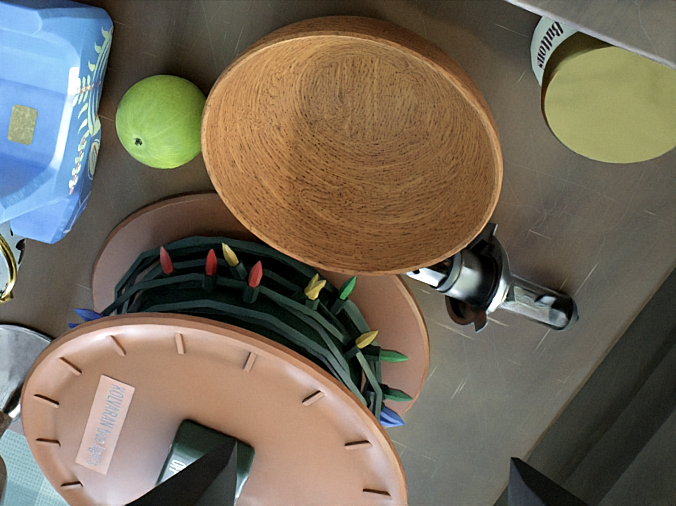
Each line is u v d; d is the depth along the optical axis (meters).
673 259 0.450
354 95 0.436
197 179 0.496
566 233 0.457
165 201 0.505
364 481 0.450
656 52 0.274
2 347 0.593
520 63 0.416
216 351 0.429
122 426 0.471
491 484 0.562
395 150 0.443
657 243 0.447
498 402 0.527
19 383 0.586
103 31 0.440
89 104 0.445
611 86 0.357
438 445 0.557
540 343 0.497
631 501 0.548
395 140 0.442
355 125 0.444
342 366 0.485
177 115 0.434
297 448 0.447
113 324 0.435
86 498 0.513
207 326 0.422
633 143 0.368
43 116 0.425
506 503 0.897
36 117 0.425
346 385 0.461
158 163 0.443
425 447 0.560
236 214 0.428
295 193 0.447
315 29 0.371
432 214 0.429
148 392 0.453
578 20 0.274
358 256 0.434
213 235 0.506
